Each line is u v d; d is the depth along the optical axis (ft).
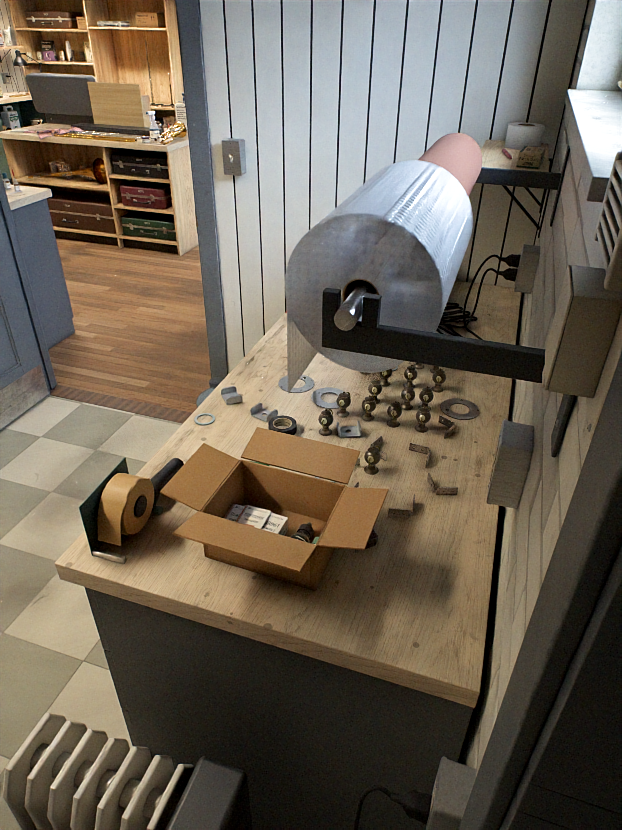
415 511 3.556
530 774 1.417
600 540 1.046
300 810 3.928
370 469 3.847
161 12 21.957
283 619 2.900
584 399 1.678
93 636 6.175
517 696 1.493
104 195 17.448
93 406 9.852
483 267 6.647
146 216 16.317
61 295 11.567
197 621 3.028
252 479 3.472
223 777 3.146
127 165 15.402
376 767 3.318
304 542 2.865
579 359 1.305
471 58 5.650
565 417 1.888
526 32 5.410
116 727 5.383
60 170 16.792
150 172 15.298
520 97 5.688
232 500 3.413
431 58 5.754
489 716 2.394
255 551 2.749
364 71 5.999
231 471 3.335
